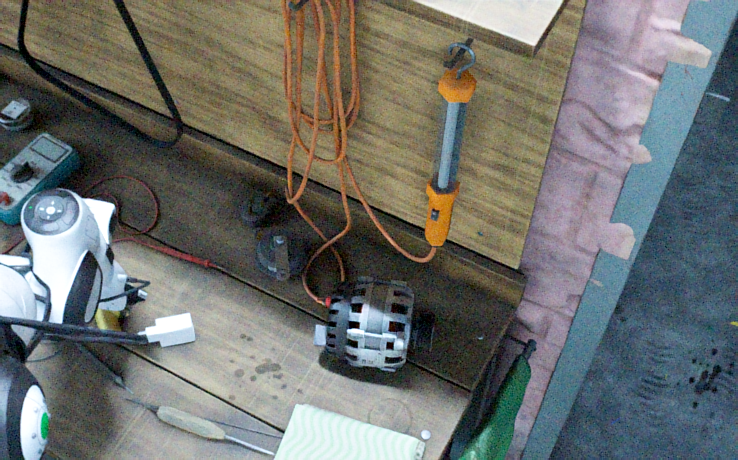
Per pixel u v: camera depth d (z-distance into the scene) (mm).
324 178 1564
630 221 1352
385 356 1448
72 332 884
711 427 2426
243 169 1689
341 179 1480
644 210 1321
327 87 1363
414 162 1419
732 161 2974
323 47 1239
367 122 1404
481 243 1484
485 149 1320
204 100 1569
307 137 1504
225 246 1645
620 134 1245
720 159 2977
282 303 1580
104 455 1411
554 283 1544
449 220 1396
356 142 1452
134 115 1737
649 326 2603
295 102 1453
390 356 1433
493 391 1915
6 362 791
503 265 1586
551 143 1265
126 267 1613
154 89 1618
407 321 1428
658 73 1146
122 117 1764
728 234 2801
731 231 2808
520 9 921
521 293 1552
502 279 1549
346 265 1630
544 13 919
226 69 1477
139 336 969
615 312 2627
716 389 2492
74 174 1730
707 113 1145
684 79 1125
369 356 1439
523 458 2061
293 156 1562
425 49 1235
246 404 1469
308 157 1444
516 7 922
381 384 1497
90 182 1720
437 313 1578
